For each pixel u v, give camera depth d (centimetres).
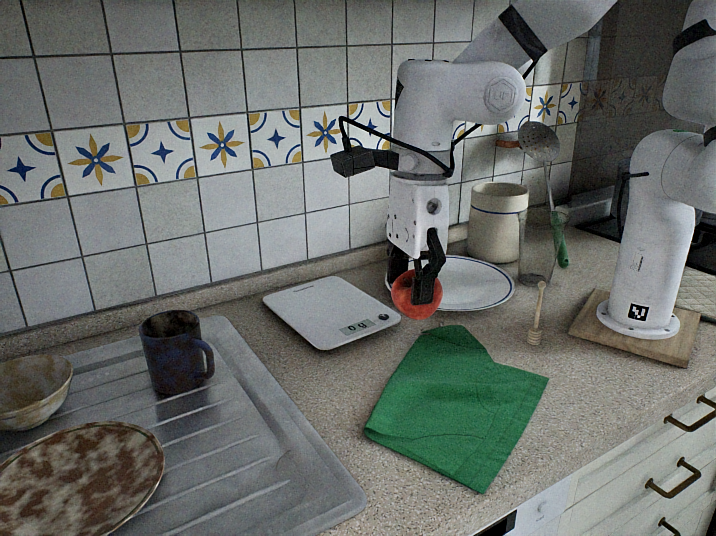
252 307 99.7
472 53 72.6
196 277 98.0
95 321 90.2
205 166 91.8
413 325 93.1
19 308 84.3
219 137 91.3
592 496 82.9
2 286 82.0
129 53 80.2
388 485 60.9
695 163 70.8
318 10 92.5
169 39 82.1
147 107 83.8
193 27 83.2
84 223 85.0
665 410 75.7
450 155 70.4
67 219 83.4
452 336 88.4
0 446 67.7
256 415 72.5
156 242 92.2
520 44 70.8
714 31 69.7
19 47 72.9
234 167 94.5
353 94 101.6
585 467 79.8
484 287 104.5
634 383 77.5
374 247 116.5
